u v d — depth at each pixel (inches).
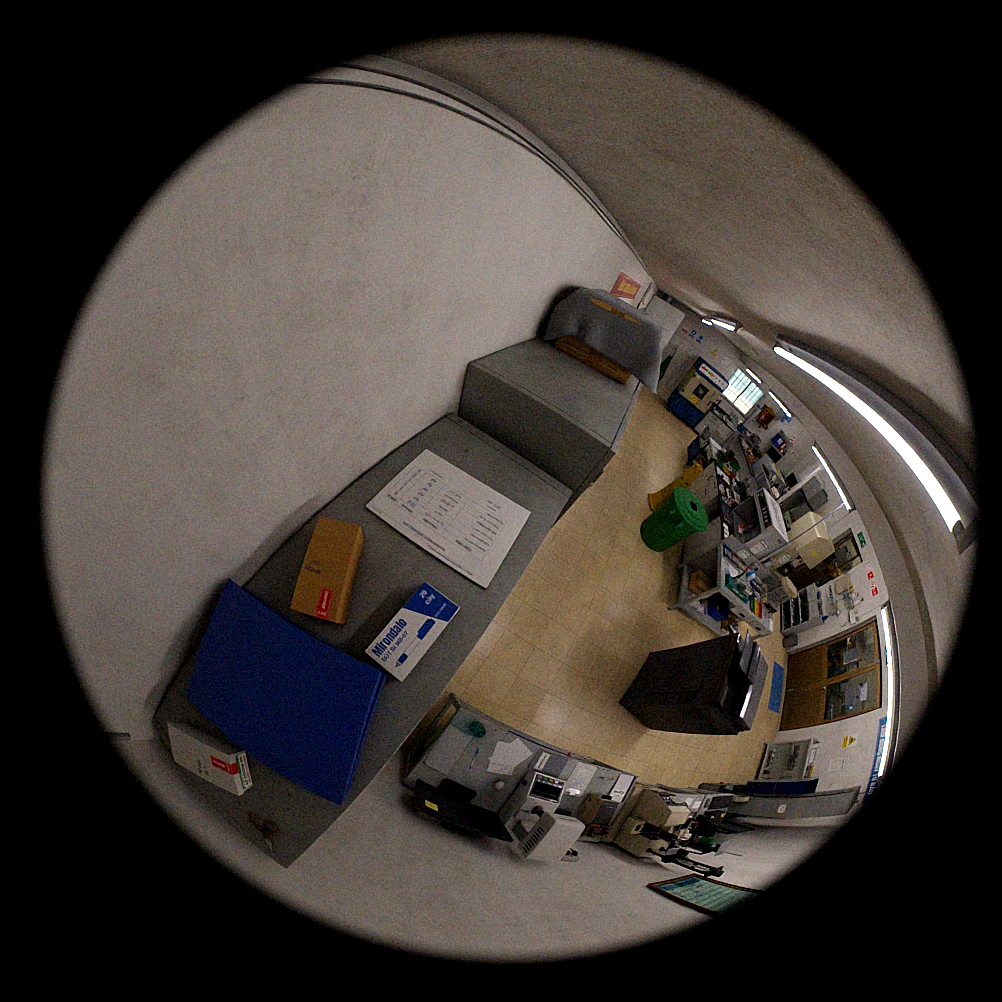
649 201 12.16
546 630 84.14
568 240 21.77
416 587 17.61
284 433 11.76
